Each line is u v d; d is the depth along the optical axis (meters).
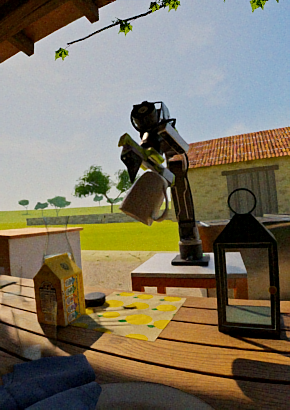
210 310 0.530
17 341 0.428
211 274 0.774
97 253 5.715
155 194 0.490
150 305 0.587
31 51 1.691
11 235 1.649
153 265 0.947
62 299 0.493
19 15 1.210
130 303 0.595
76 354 0.385
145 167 0.603
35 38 1.688
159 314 0.530
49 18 1.519
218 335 0.418
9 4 1.199
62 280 0.500
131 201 0.485
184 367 0.335
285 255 1.723
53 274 0.506
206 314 0.512
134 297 0.651
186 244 0.936
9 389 0.259
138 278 0.853
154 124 0.584
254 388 0.270
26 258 1.737
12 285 0.821
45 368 0.321
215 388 0.282
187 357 0.359
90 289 0.747
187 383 0.298
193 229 0.927
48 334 0.458
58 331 0.471
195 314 0.517
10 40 1.557
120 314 0.544
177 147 0.564
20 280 0.888
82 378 0.287
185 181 0.860
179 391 0.258
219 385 0.286
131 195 0.493
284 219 1.817
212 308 0.541
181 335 0.431
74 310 0.523
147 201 0.483
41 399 0.249
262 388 0.268
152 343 0.411
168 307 0.566
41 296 0.513
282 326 0.418
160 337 0.432
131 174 0.526
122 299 0.641
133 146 0.546
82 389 0.257
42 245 1.848
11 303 0.639
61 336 0.450
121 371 0.335
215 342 0.395
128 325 0.486
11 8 1.184
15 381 0.283
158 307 0.571
